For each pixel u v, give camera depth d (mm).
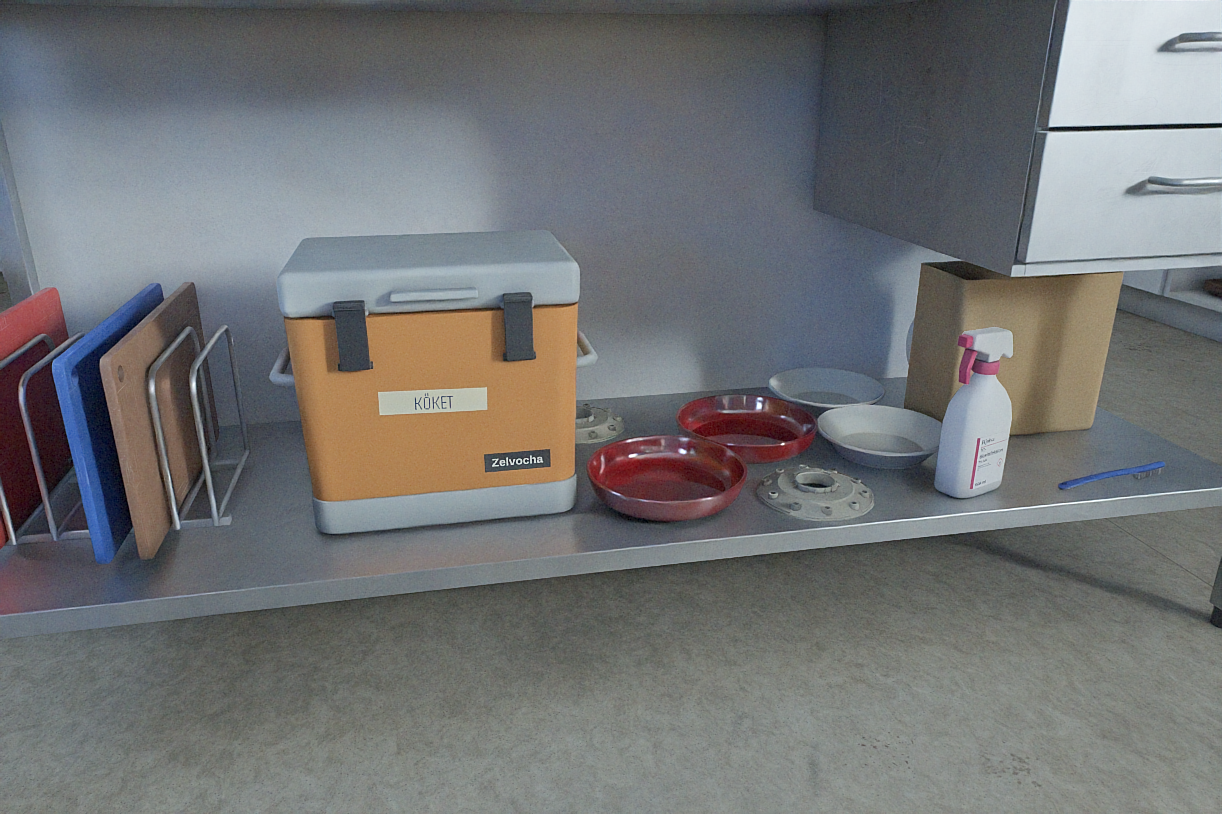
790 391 1602
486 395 1098
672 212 1575
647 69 1484
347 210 1465
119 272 1428
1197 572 1461
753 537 1129
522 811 991
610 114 1496
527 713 1141
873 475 1294
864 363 1756
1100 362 1415
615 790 1019
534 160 1497
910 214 1264
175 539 1123
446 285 1040
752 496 1231
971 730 1112
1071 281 1352
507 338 1061
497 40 1423
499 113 1461
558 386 1114
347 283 1016
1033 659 1246
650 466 1300
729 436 1412
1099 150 1003
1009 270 1058
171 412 1166
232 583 1026
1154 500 1240
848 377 1613
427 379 1076
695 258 1612
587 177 1524
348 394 1063
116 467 1086
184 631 1313
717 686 1190
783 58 1522
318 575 1041
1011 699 1167
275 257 1468
